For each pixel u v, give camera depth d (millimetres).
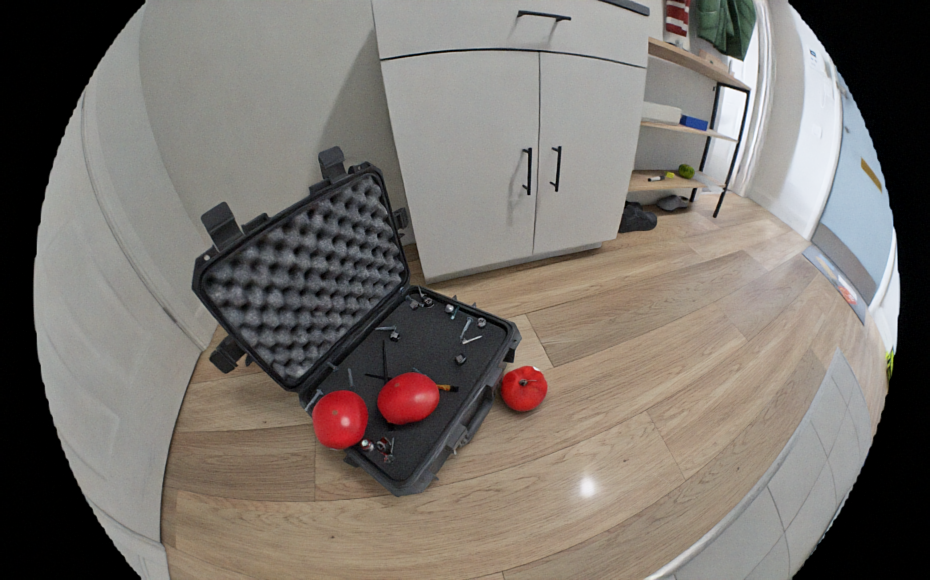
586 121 574
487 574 313
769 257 855
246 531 330
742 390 468
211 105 523
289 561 303
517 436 511
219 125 581
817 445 245
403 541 364
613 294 787
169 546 202
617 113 568
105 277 319
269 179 775
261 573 264
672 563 249
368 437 417
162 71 330
